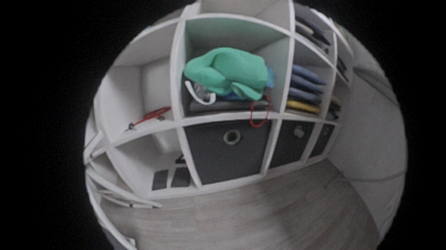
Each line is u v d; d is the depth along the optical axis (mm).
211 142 352
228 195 495
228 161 436
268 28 128
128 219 205
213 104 252
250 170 528
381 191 209
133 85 194
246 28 141
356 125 464
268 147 465
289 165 653
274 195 513
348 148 585
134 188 282
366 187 387
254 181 553
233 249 287
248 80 228
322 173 660
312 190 537
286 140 506
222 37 205
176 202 411
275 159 574
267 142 448
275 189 544
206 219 379
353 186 532
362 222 250
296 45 200
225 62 187
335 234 280
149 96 348
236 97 288
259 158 495
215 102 257
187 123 257
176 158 609
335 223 335
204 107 246
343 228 289
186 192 433
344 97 446
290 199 493
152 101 379
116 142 148
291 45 172
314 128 535
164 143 580
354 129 493
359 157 478
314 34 132
